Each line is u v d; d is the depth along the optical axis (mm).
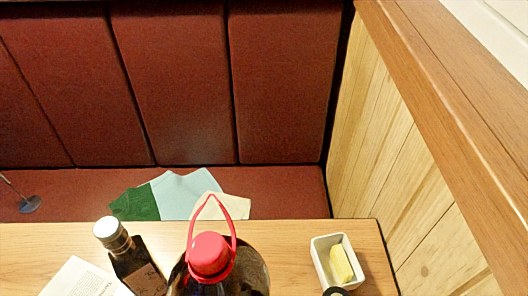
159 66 809
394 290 498
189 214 935
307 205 955
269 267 527
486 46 402
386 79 549
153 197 959
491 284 303
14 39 761
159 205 952
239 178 1031
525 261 231
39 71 818
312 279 512
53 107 893
